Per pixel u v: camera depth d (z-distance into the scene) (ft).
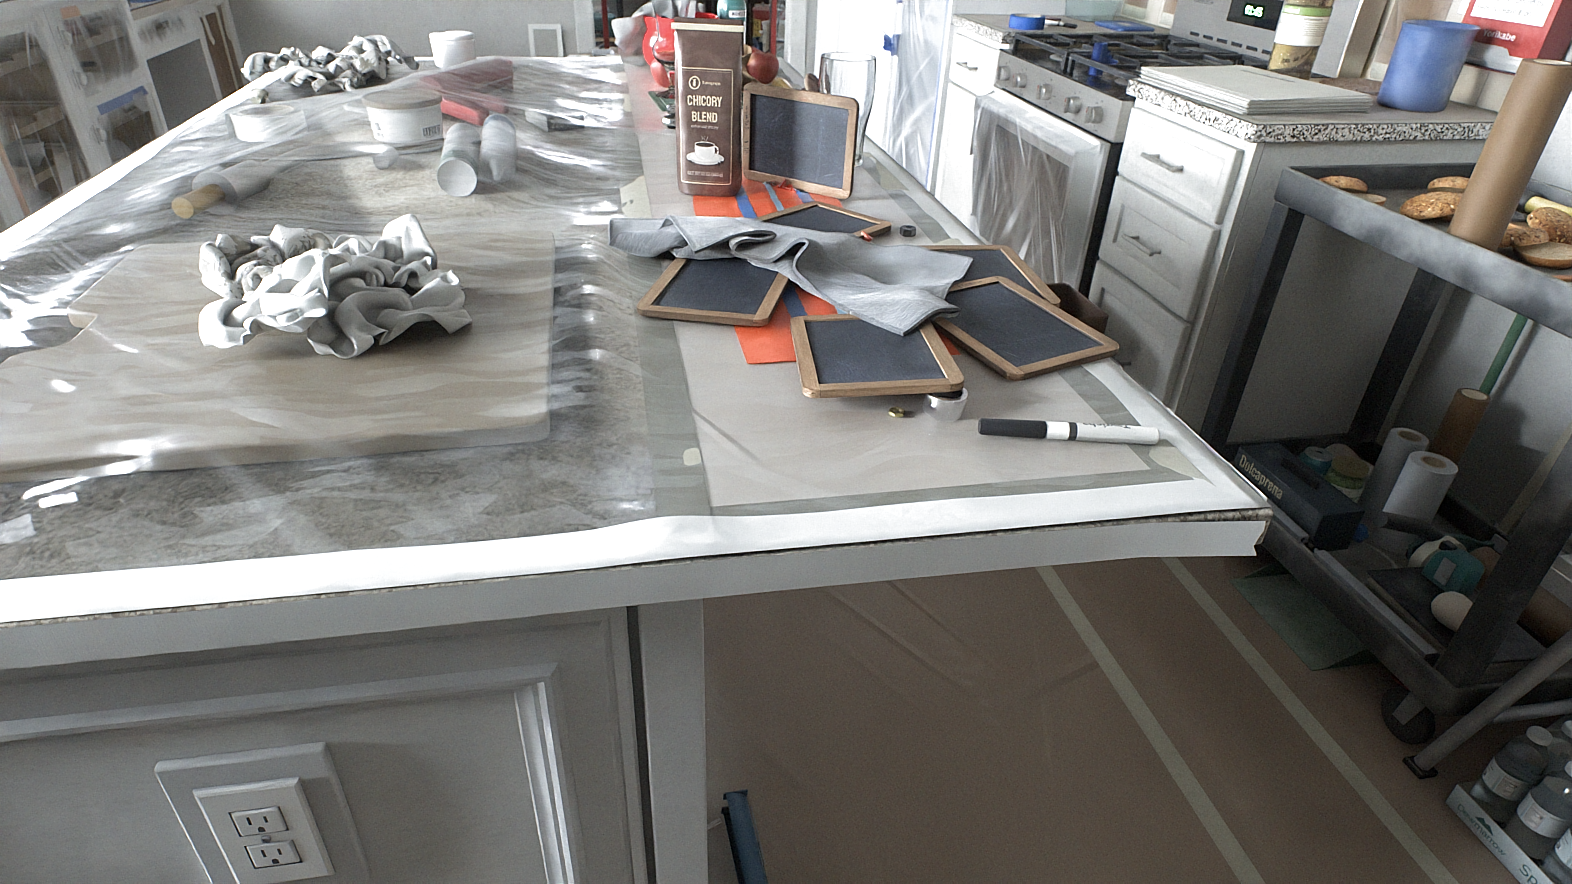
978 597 6.228
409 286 2.775
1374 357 6.827
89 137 10.193
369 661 1.980
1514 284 4.257
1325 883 4.480
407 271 2.693
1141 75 6.761
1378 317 6.631
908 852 4.560
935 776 4.957
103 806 2.108
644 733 2.350
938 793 4.864
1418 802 4.902
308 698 1.983
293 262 2.468
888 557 1.910
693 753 2.330
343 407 2.202
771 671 5.584
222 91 14.224
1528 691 4.427
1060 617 6.080
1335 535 5.919
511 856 2.468
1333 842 4.677
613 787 2.344
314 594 1.718
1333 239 6.201
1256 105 5.781
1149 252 6.636
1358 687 5.611
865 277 3.076
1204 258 6.202
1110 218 7.325
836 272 3.110
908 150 11.369
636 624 2.146
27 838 2.118
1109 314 7.450
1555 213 5.054
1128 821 4.752
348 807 2.241
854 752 5.079
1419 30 5.897
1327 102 5.893
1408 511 5.850
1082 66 8.244
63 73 9.784
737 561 1.843
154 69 13.666
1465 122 5.871
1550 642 5.230
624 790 2.367
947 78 10.614
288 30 15.070
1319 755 5.153
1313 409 6.995
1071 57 7.920
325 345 2.393
